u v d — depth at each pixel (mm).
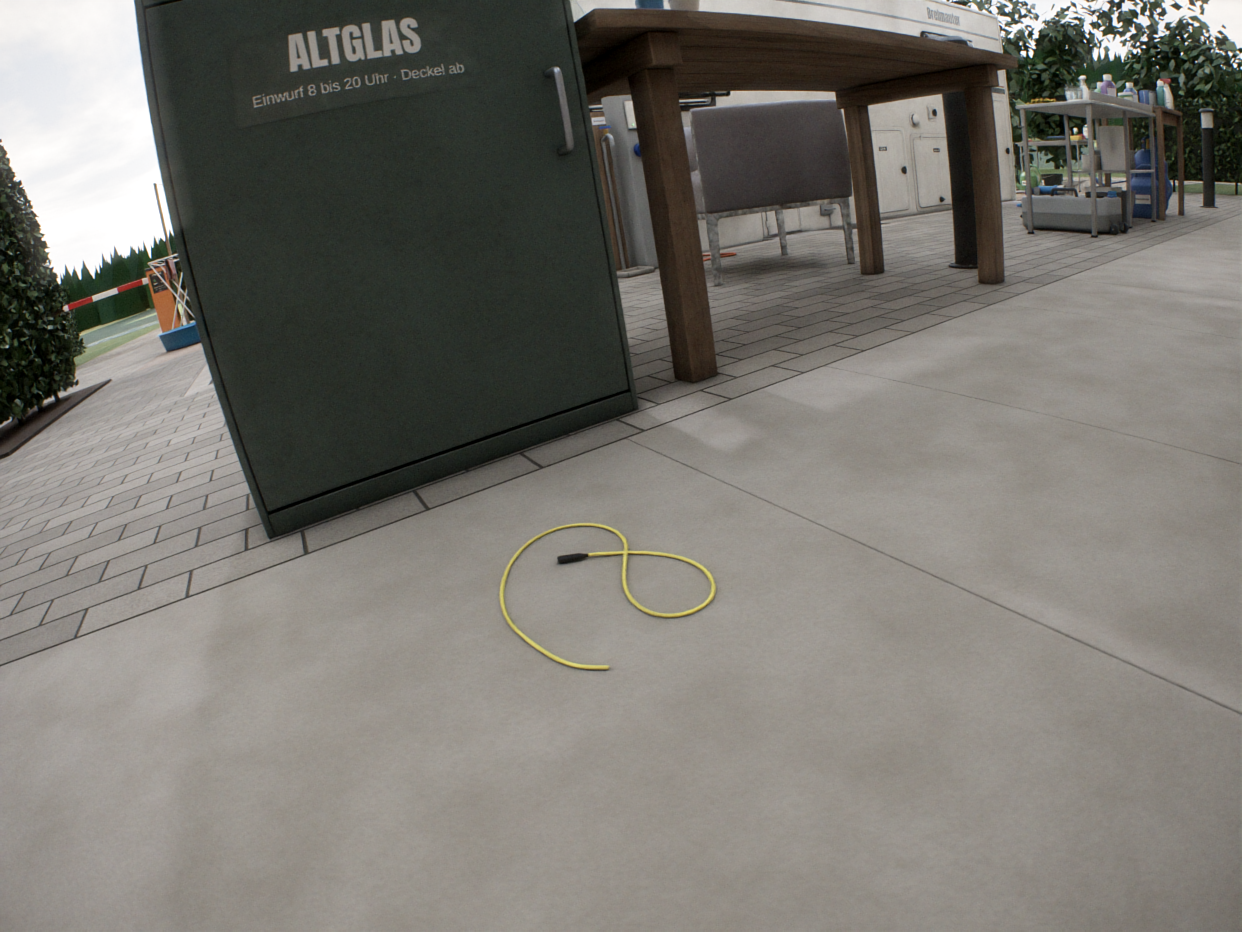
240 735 537
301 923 345
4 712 569
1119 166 3007
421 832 422
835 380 1236
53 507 1372
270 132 823
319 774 485
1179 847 271
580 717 523
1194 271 1769
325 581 812
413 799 454
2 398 2710
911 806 374
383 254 959
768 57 1463
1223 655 393
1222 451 681
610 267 1163
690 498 874
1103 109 2754
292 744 523
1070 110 2876
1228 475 626
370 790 466
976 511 702
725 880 355
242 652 673
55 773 476
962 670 481
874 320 1653
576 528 848
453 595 738
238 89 780
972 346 1307
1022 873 301
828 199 2575
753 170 2456
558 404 1176
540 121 1028
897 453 887
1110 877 275
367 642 669
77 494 1442
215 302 846
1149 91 3197
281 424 940
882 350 1379
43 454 2129
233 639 701
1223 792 289
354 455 1011
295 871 388
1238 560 487
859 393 1145
